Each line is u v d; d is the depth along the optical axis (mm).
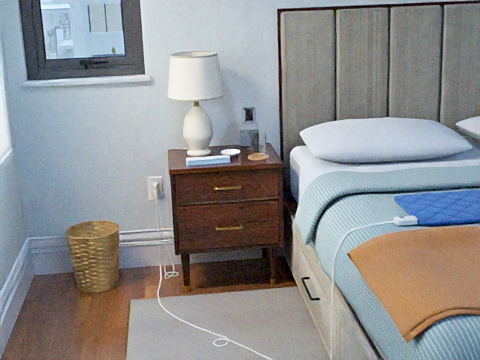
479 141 3384
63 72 3496
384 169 3079
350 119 3405
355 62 3534
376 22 3495
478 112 3669
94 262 3395
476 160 3166
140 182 3629
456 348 1638
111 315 3211
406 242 2135
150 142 3583
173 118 3565
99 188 3614
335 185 2716
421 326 1717
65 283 3560
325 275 2717
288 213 3457
